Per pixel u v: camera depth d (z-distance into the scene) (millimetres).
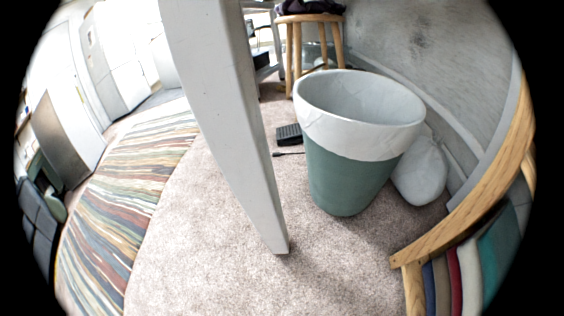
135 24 1246
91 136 787
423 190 300
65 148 475
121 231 401
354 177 260
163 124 994
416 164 314
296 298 263
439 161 271
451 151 341
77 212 457
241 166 133
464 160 275
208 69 79
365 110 376
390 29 526
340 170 262
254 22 2945
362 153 207
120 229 407
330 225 382
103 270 257
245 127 107
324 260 320
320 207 416
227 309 251
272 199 168
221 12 58
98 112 1326
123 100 1397
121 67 1244
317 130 233
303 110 238
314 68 698
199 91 89
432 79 379
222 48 72
